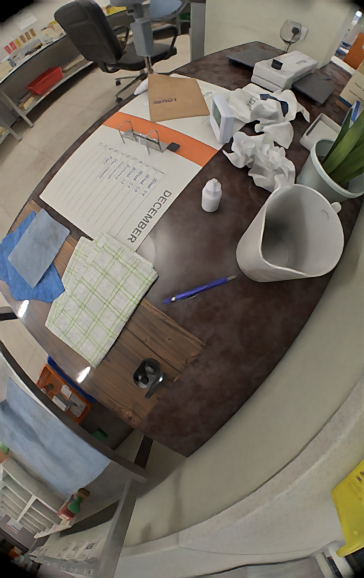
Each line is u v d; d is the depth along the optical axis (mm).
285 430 214
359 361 182
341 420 121
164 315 356
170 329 355
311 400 216
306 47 326
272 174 347
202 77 384
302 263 285
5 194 1142
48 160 1149
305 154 373
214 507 174
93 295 349
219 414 352
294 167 338
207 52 624
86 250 358
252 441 251
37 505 233
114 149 369
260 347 357
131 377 352
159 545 110
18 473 243
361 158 199
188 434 350
